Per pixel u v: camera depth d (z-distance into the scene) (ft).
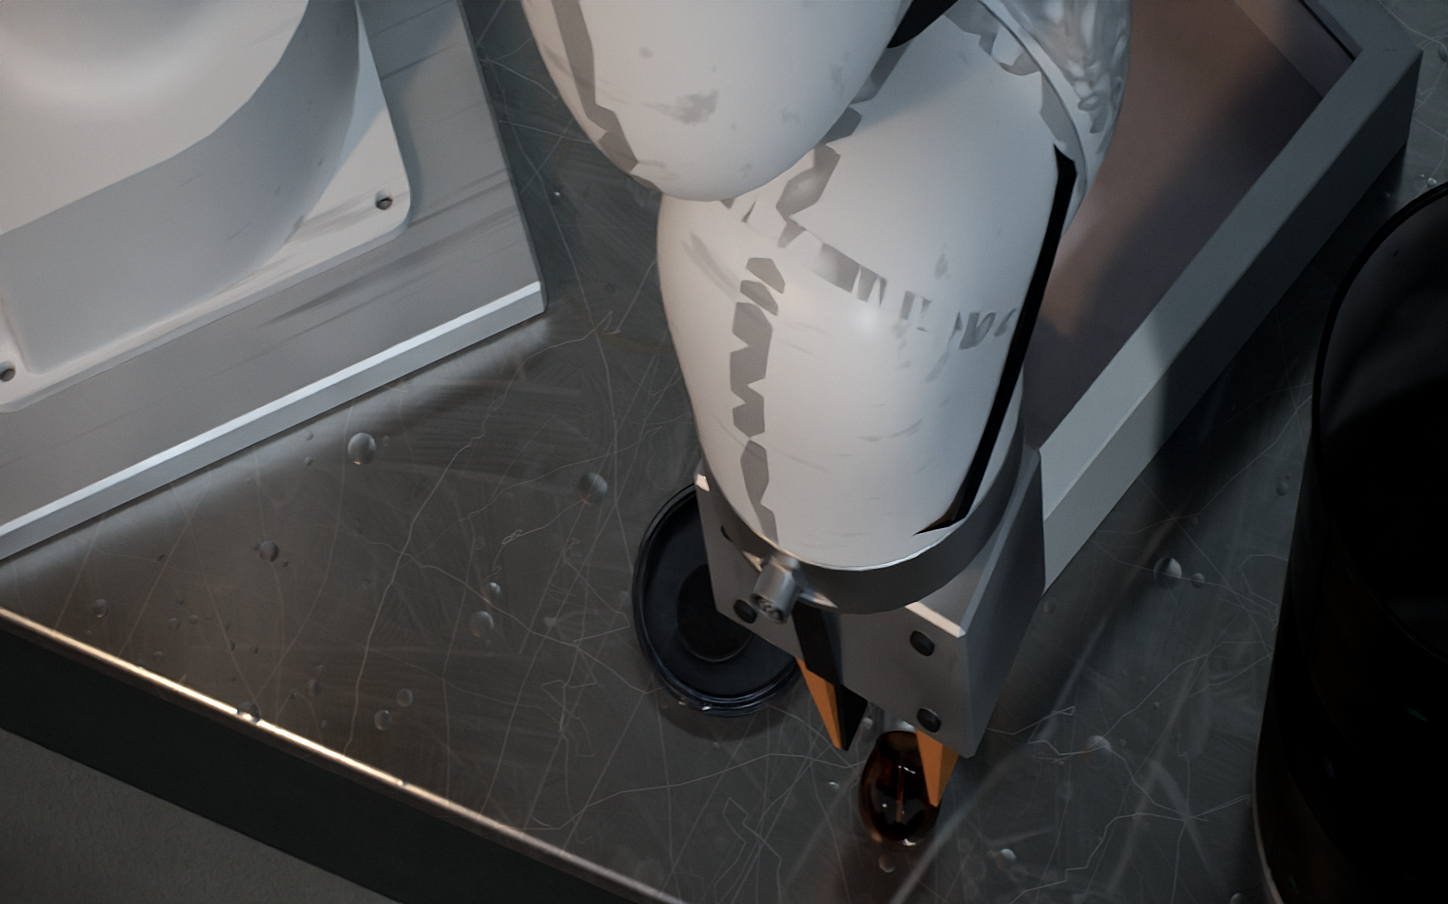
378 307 3.881
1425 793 3.281
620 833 3.763
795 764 3.776
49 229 3.673
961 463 3.056
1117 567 3.819
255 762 6.790
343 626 3.838
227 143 3.699
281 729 3.810
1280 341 3.881
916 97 2.935
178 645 3.839
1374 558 3.731
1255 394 3.865
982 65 2.966
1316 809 3.476
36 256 3.698
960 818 3.753
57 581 3.865
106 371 3.875
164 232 3.753
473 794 3.781
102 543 3.874
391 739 3.801
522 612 3.833
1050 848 3.740
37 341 3.808
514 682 3.813
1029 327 3.048
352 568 3.855
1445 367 3.450
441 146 3.929
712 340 2.963
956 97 2.946
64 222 3.674
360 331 3.875
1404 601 3.782
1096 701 3.780
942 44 2.961
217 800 7.033
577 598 3.835
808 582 3.165
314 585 3.851
